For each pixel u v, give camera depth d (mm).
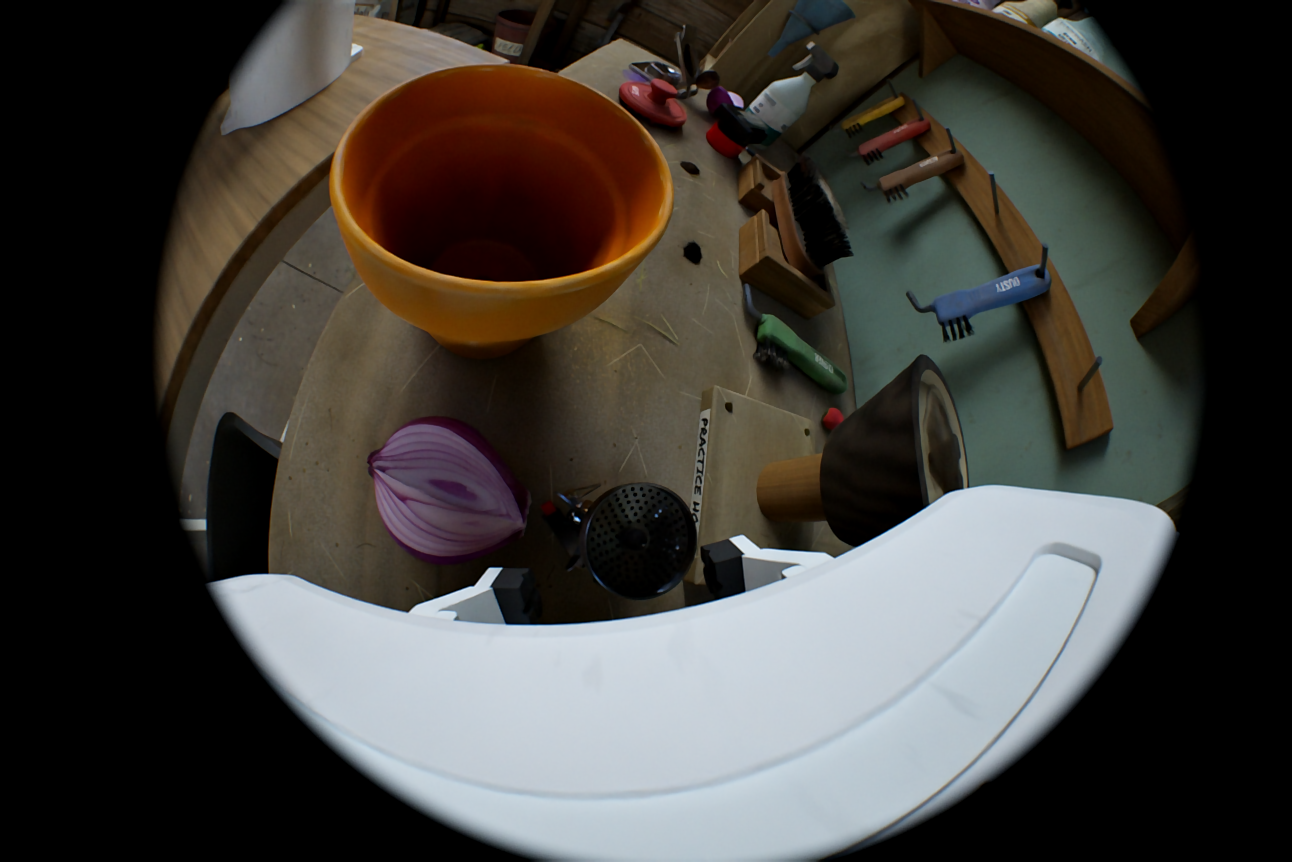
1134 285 85
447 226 163
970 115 297
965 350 283
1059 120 146
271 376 453
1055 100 127
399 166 97
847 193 537
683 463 234
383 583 96
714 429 238
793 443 280
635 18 1085
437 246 164
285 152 78
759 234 344
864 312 436
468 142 129
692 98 510
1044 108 164
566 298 93
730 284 339
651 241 111
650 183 140
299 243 589
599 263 147
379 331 145
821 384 358
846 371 418
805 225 366
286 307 533
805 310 383
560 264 193
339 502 98
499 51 932
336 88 107
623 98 356
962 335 258
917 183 393
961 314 255
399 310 78
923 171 337
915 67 410
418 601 104
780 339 318
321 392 110
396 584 100
